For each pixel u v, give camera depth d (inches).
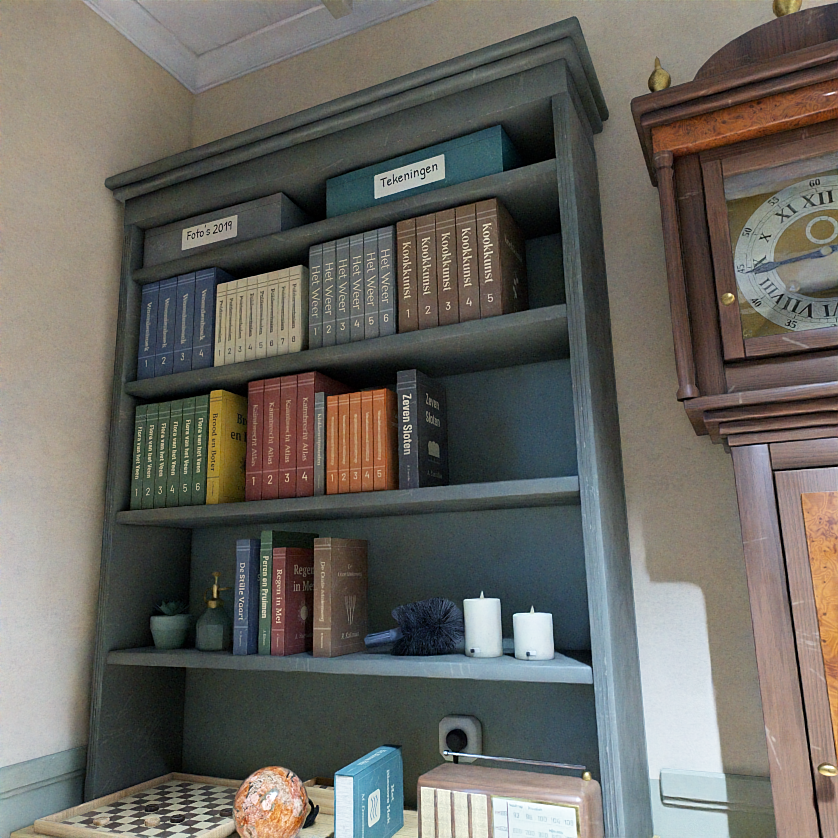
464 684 56.44
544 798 38.61
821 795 38.03
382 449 53.14
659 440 54.14
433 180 55.51
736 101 45.19
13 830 54.60
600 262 56.08
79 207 66.85
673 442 53.68
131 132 73.98
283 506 55.36
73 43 68.37
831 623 39.10
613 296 57.73
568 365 57.56
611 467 50.20
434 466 54.61
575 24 50.05
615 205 59.07
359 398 54.82
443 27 70.04
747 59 46.27
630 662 48.43
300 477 56.19
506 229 54.05
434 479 54.33
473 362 58.18
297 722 62.17
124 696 61.49
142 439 64.03
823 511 40.23
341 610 53.82
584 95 55.76
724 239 44.74
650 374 55.33
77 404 64.21
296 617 55.64
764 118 44.54
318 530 64.82
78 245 66.26
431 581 59.22
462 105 54.56
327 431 55.64
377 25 73.73
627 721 45.13
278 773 47.55
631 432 55.15
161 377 63.50
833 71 42.78
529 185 52.52
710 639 50.20
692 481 52.61
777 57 43.87
